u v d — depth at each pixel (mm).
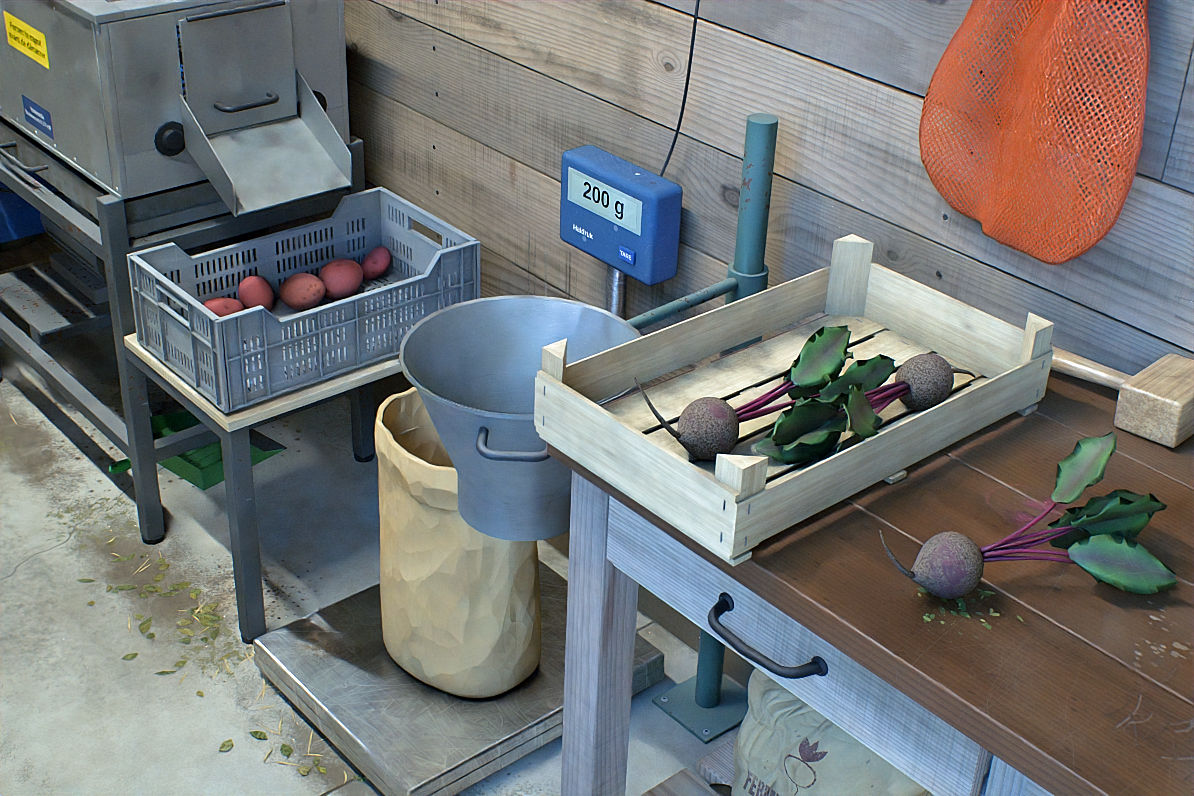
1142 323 1813
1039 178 1861
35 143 2991
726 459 1447
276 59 2652
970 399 1656
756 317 1846
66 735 2464
